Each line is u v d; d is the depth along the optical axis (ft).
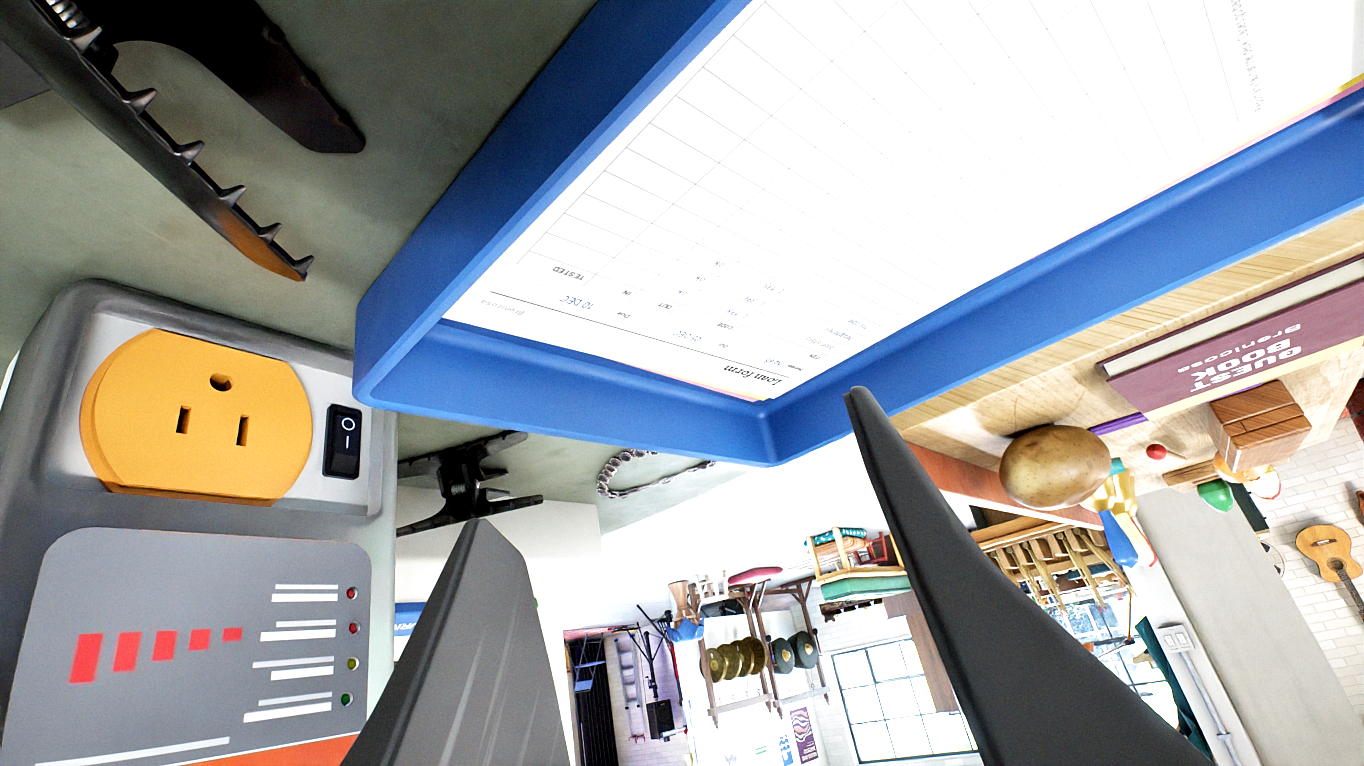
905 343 0.799
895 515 0.204
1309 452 18.992
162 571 0.428
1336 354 1.591
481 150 0.419
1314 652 7.101
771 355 0.750
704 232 0.523
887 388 0.805
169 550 0.436
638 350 0.679
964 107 0.451
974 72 0.424
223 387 0.532
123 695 0.387
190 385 0.498
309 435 0.559
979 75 0.427
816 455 11.668
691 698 22.452
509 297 0.552
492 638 0.283
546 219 0.474
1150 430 2.212
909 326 0.779
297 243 0.482
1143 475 3.068
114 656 0.391
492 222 0.383
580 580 1.220
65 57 0.239
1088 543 9.077
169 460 0.466
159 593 0.422
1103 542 9.864
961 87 0.433
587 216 0.479
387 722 0.233
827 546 18.906
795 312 0.669
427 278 0.439
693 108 0.408
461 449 0.879
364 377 0.491
